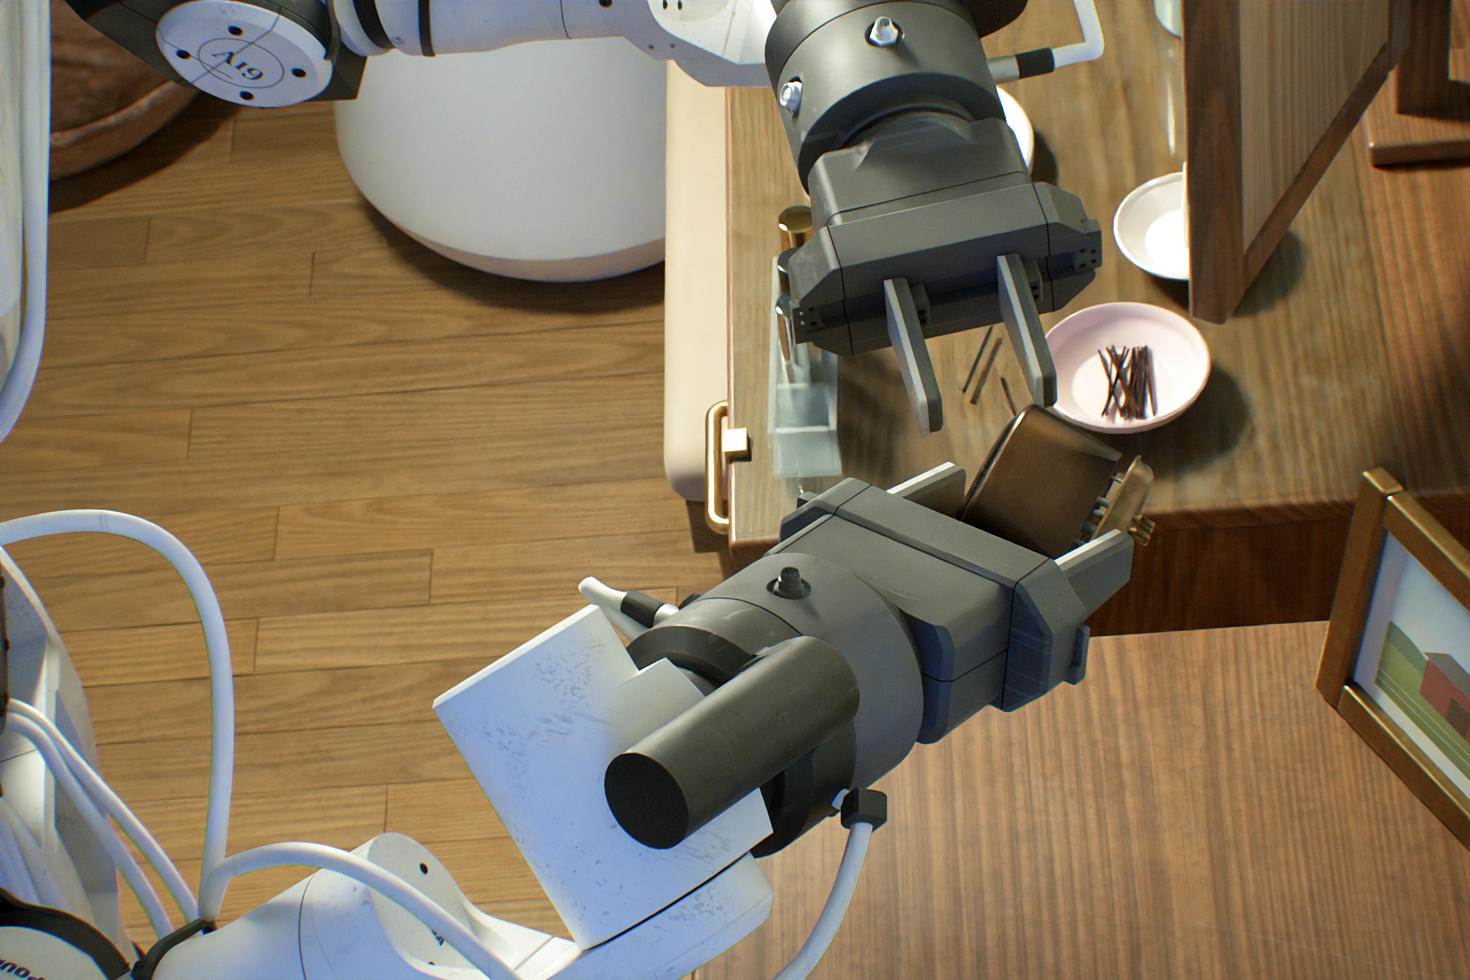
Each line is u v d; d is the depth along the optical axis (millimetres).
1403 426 2142
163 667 3098
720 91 2802
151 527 1414
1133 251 2226
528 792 1344
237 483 3221
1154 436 2155
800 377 2154
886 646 1419
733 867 1352
